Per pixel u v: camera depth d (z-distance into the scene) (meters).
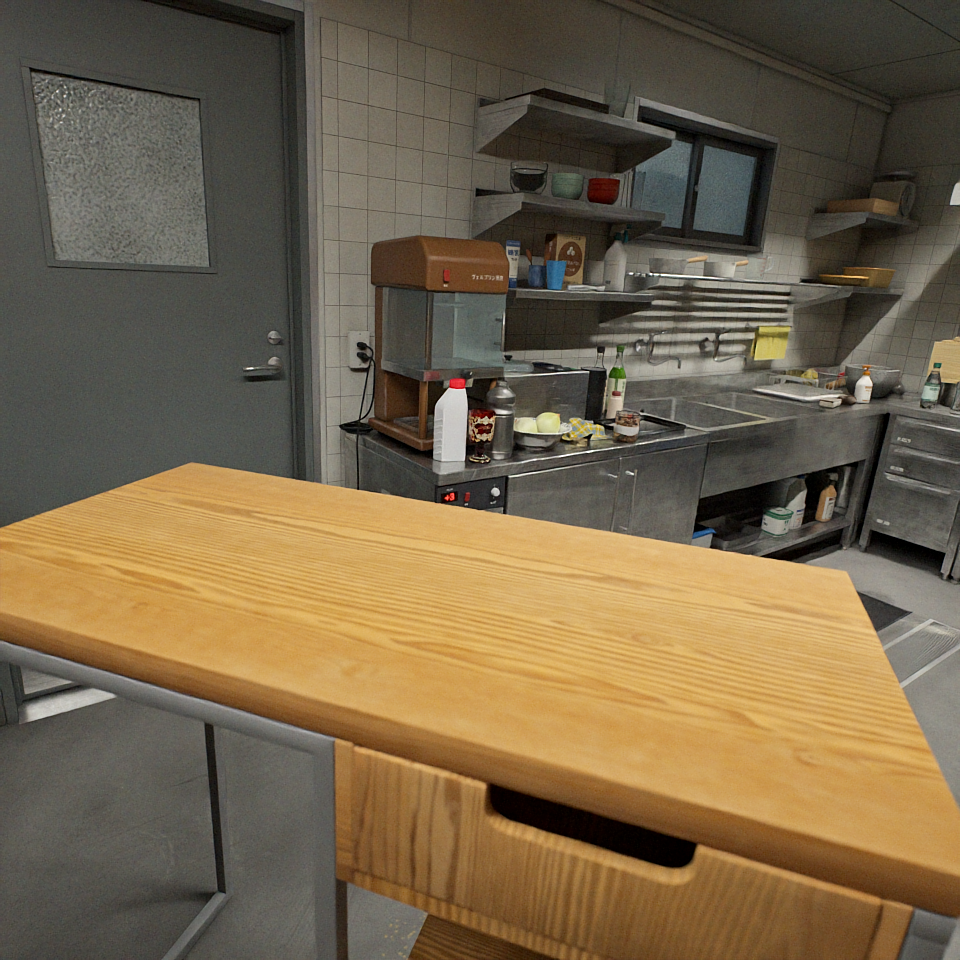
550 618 0.706
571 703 0.567
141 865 1.516
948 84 3.373
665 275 2.660
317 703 0.556
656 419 2.626
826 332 3.977
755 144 3.176
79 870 1.495
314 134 1.983
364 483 2.198
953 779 1.929
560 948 0.541
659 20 2.592
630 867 0.500
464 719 0.539
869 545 3.682
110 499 0.971
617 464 2.226
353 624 0.672
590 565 0.841
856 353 4.023
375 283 2.073
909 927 0.442
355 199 2.107
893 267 3.799
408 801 0.549
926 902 0.432
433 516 0.977
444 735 0.523
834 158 3.550
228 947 1.346
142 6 1.735
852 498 3.512
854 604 0.777
